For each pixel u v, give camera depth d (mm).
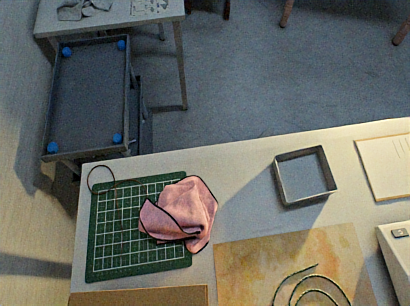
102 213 683
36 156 1103
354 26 2071
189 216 638
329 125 1736
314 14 2131
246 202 689
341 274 616
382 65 1916
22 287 954
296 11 2149
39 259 1066
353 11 2134
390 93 1821
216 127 1749
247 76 1906
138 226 655
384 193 686
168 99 1844
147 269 629
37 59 1171
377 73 1890
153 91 1873
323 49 1987
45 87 1217
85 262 641
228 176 718
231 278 619
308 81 1877
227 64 1953
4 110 937
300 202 685
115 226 670
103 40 1176
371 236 649
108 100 1070
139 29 2110
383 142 742
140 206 688
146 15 1147
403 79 1864
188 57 1987
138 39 2069
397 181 698
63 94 1086
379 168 713
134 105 1359
